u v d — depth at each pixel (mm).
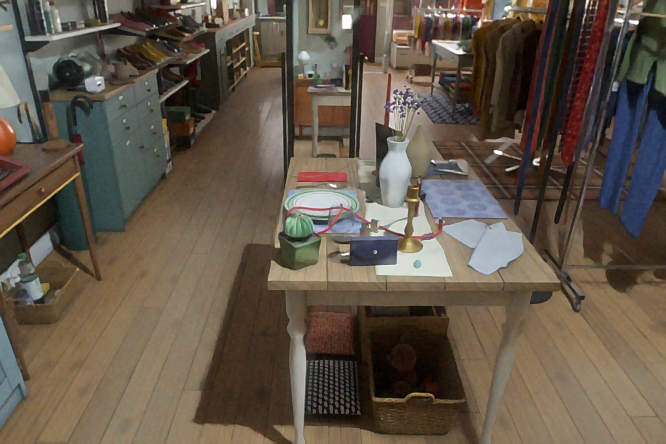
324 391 1790
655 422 1761
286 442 1674
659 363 2047
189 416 1765
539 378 1966
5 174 1774
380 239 1278
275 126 5333
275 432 1711
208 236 3019
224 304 2389
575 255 2882
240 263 2738
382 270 1298
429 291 1340
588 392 1897
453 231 1508
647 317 2340
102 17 3278
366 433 1713
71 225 2746
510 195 3683
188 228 3111
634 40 2183
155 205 3420
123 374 1946
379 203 1692
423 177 1931
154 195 3578
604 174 2483
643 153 2180
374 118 5725
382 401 1598
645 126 2171
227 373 1966
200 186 3747
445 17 7489
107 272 2625
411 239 1404
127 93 3011
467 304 1361
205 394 1862
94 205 2968
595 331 2240
